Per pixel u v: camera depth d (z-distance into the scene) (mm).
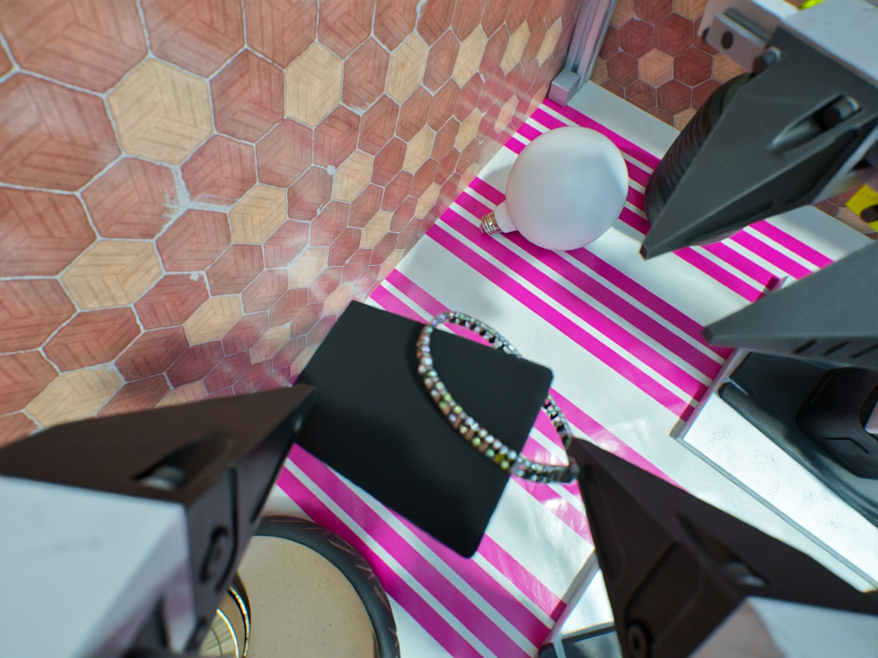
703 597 65
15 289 164
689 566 70
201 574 61
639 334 439
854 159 115
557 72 503
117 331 217
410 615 377
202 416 80
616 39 467
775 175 108
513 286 459
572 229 382
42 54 129
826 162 113
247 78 188
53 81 135
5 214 146
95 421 69
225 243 239
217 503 64
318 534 358
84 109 146
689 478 398
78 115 146
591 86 529
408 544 393
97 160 159
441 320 128
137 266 202
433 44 279
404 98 290
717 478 397
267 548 380
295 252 300
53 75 134
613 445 409
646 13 426
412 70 278
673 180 382
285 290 320
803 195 125
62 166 151
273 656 355
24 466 54
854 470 365
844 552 363
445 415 105
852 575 370
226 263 250
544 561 384
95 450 61
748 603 57
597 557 97
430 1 251
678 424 412
